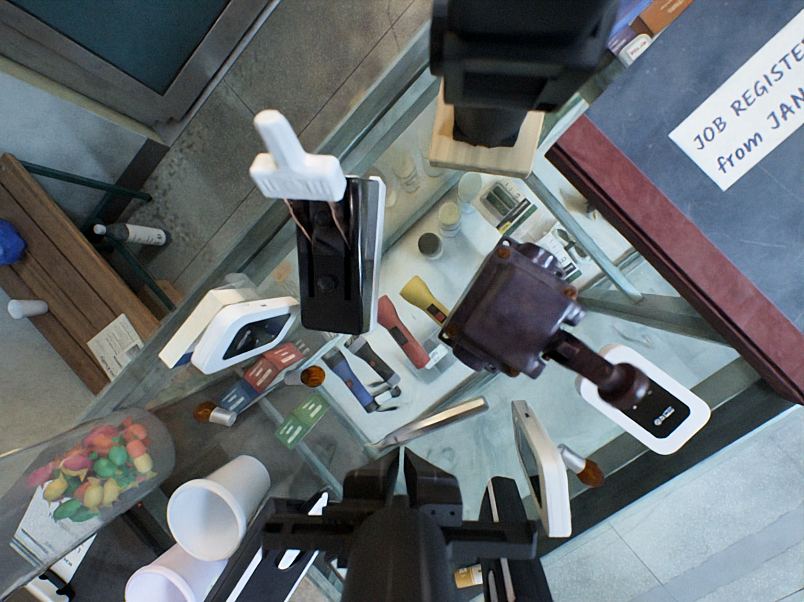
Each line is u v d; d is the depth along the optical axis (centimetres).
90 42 91.0
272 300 25.9
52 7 80.9
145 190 134.4
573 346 19.0
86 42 90.4
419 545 14.3
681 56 21.1
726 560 115.0
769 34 20.2
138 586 31.5
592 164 22.8
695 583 117.9
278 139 15.0
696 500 114.0
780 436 106.8
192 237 133.7
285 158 15.9
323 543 17.0
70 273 92.8
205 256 133.8
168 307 122.5
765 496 110.0
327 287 24.0
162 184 132.8
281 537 16.9
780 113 20.6
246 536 27.4
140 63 103.3
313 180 16.8
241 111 123.0
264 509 27.4
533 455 20.7
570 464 26.4
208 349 20.8
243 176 126.4
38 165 98.0
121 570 38.8
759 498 110.4
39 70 93.4
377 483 18.8
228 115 124.1
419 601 11.8
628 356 24.7
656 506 116.6
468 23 10.0
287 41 116.7
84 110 99.5
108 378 96.2
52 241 93.3
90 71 98.5
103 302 92.5
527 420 23.2
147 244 137.7
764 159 21.1
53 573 40.2
